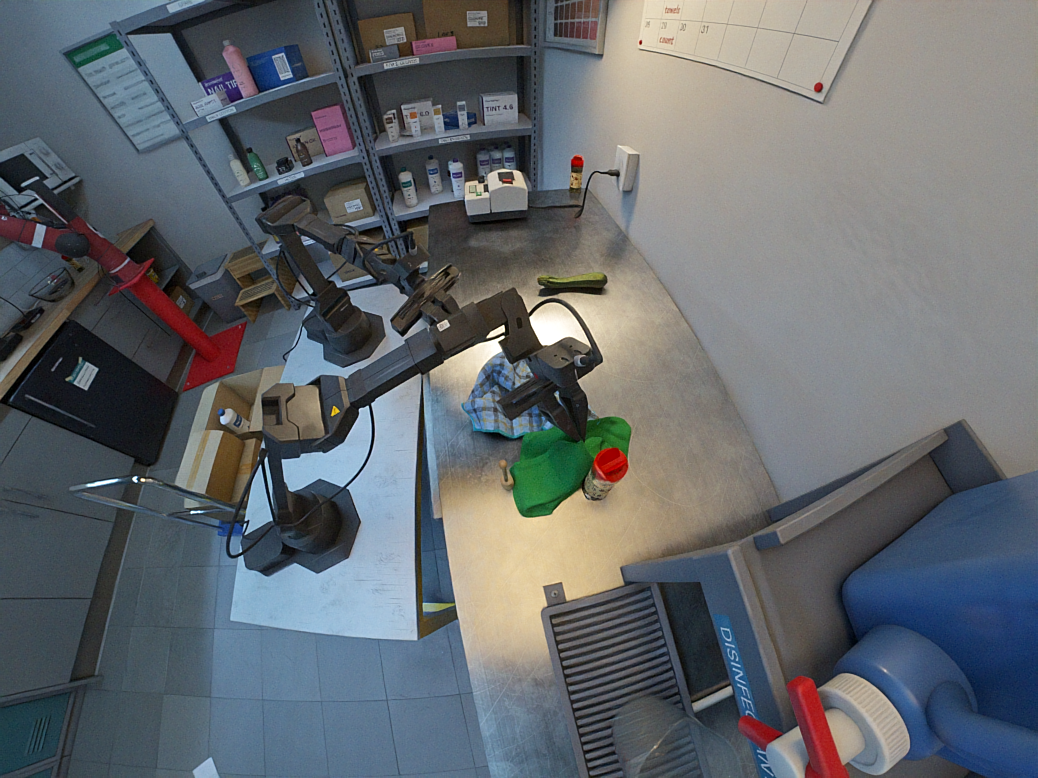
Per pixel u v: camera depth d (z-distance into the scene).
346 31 1.051
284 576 0.544
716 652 0.373
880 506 0.201
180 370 1.724
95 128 0.894
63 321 0.887
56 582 0.708
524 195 0.889
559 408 0.417
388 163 1.749
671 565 0.282
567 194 1.067
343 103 1.229
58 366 0.859
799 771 0.083
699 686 0.347
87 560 0.854
